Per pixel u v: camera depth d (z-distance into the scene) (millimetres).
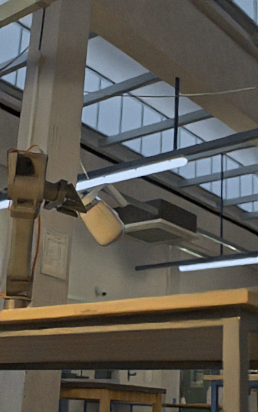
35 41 5075
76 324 1223
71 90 4932
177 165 6175
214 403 3390
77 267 10065
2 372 4271
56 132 4726
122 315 1159
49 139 4656
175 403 10208
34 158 1589
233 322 1009
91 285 10254
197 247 12894
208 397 10804
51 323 1266
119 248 10952
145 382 10920
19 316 1283
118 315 1162
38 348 1865
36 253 1658
